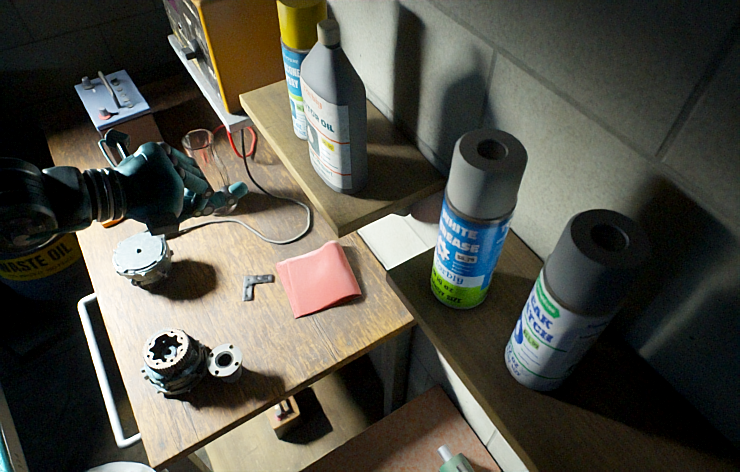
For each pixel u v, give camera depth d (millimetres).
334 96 570
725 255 395
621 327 532
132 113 1198
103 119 1179
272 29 850
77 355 1835
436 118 675
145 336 999
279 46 879
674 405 492
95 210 543
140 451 1629
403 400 1461
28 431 1666
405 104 731
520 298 567
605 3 393
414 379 1276
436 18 585
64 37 1682
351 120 593
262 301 1051
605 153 454
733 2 317
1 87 1681
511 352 498
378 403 1548
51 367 1805
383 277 1090
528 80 499
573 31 430
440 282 540
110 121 1179
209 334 1002
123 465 1557
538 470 455
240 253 1128
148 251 1019
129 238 1040
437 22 586
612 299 369
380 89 779
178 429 887
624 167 443
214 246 1139
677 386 498
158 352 906
